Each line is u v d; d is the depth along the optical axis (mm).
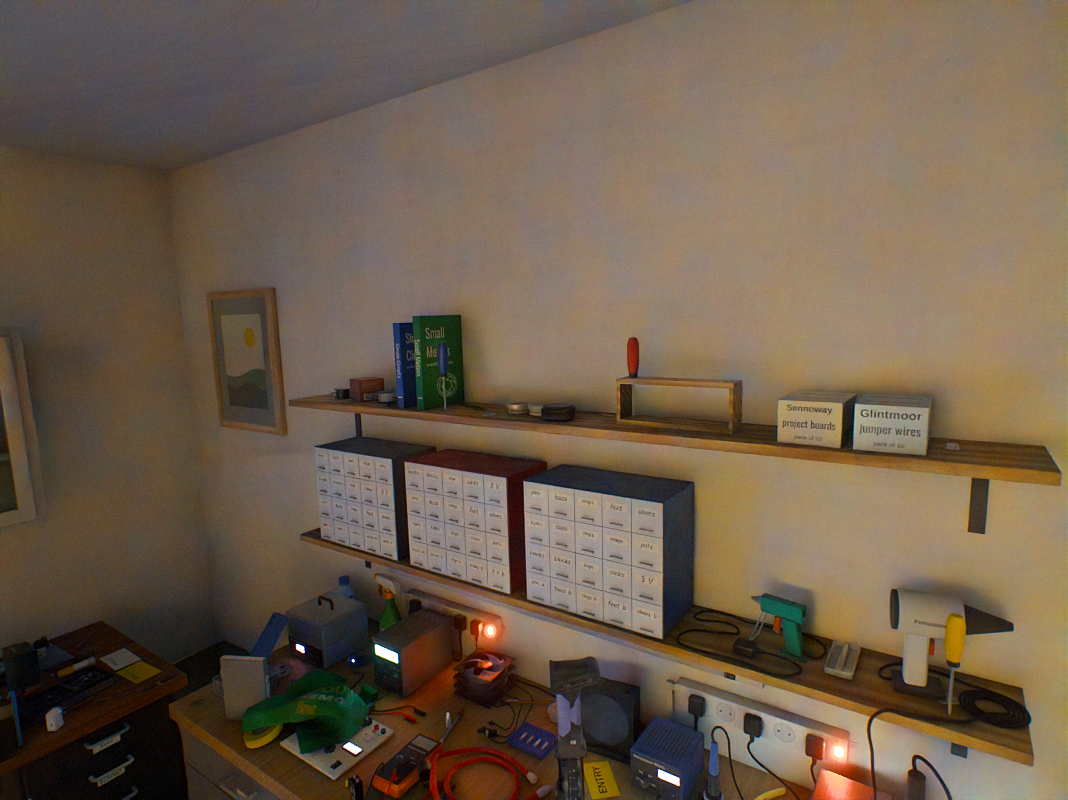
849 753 1204
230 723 1511
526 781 1297
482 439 1644
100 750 1774
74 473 2208
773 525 1230
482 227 1549
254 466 2319
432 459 1575
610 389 1401
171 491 2489
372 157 1741
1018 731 923
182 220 2382
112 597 2333
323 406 1715
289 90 1583
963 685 1038
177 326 2471
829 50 1065
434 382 1544
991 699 993
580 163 1369
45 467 2136
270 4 1153
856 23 1038
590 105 1336
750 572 1270
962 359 1015
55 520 2169
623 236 1333
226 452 2424
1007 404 989
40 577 2142
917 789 1007
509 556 1410
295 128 1895
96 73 1444
